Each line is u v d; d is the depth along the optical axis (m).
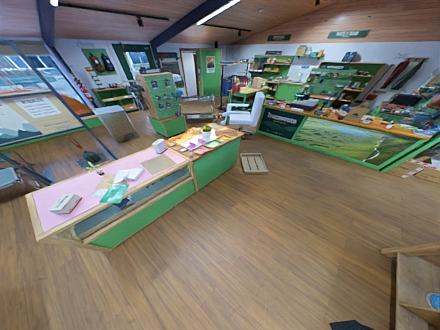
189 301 1.205
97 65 3.740
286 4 3.439
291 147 3.140
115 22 2.934
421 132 1.957
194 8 2.921
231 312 1.155
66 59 3.424
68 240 1.007
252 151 3.007
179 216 1.821
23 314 1.141
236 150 2.180
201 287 1.276
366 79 4.356
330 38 4.282
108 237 1.301
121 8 2.519
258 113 2.868
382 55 3.909
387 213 1.870
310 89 4.117
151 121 3.349
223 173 2.463
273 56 5.450
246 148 3.098
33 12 2.243
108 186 1.176
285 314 1.148
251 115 3.242
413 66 3.719
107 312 1.152
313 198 2.055
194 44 5.285
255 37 5.436
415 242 1.587
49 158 2.776
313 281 1.314
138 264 1.411
